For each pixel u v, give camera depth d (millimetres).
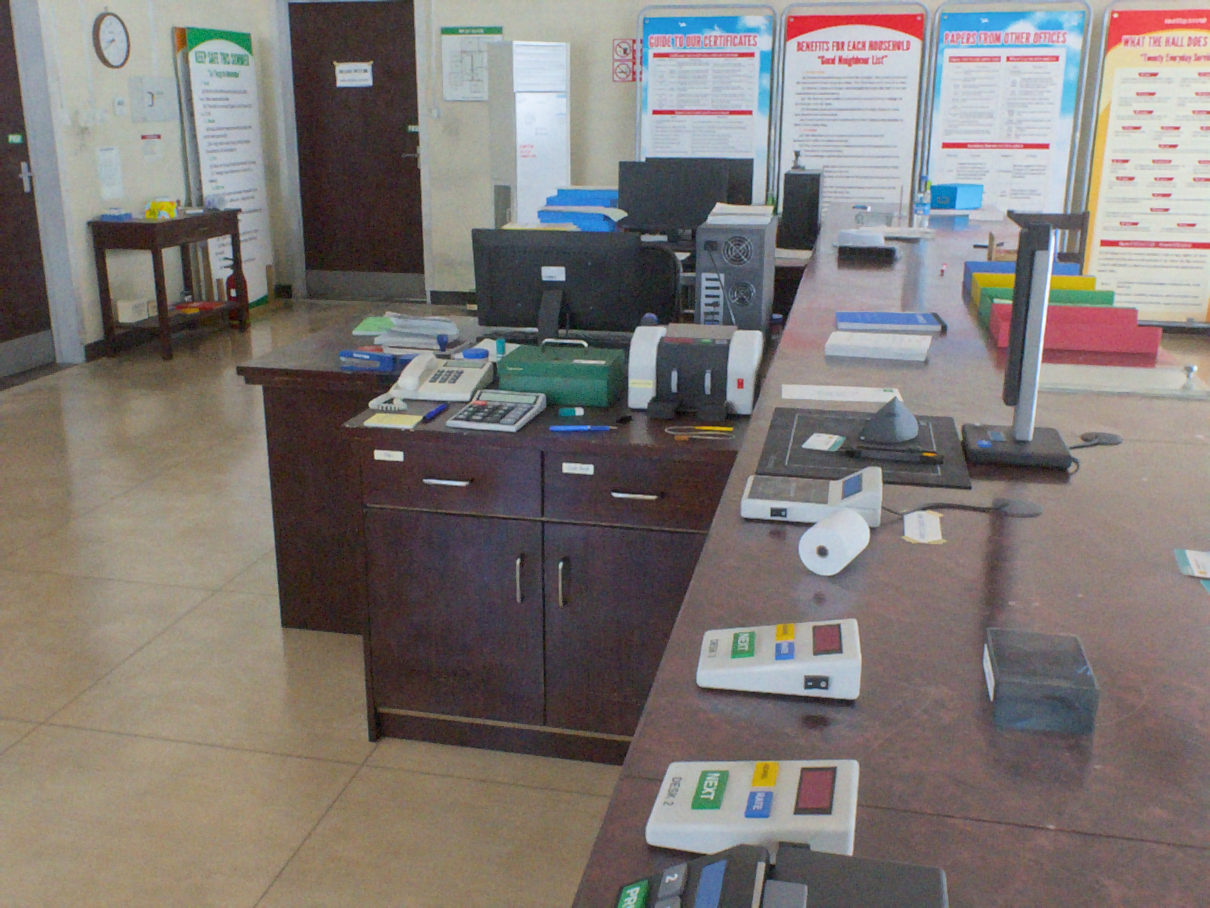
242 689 2914
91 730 2724
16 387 5963
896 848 882
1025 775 977
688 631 1241
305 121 8385
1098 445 1908
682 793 910
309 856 2271
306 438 3076
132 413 5471
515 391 2618
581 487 2384
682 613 1293
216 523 4053
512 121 7163
